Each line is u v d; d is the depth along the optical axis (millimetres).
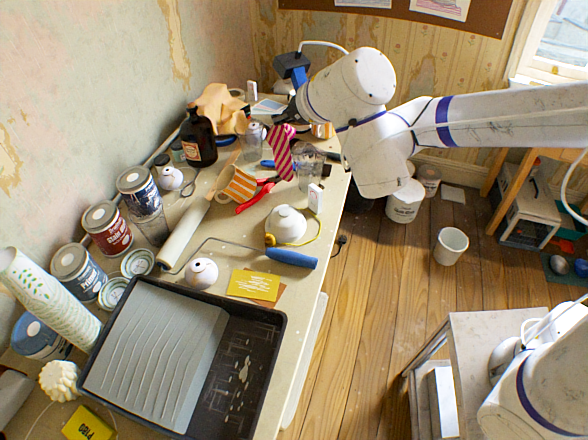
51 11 584
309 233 848
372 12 1505
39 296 436
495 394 522
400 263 1717
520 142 432
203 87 1372
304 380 1308
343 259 1746
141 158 1083
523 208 1573
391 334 1447
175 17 1041
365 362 1362
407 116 565
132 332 610
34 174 661
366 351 1397
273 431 529
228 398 567
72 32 655
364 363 1359
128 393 527
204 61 1322
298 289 737
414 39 1551
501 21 1310
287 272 769
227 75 1557
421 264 1707
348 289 1620
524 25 1269
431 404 1067
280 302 715
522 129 410
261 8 1645
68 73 686
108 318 680
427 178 1945
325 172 988
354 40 1657
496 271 1650
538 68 1503
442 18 1412
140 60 943
